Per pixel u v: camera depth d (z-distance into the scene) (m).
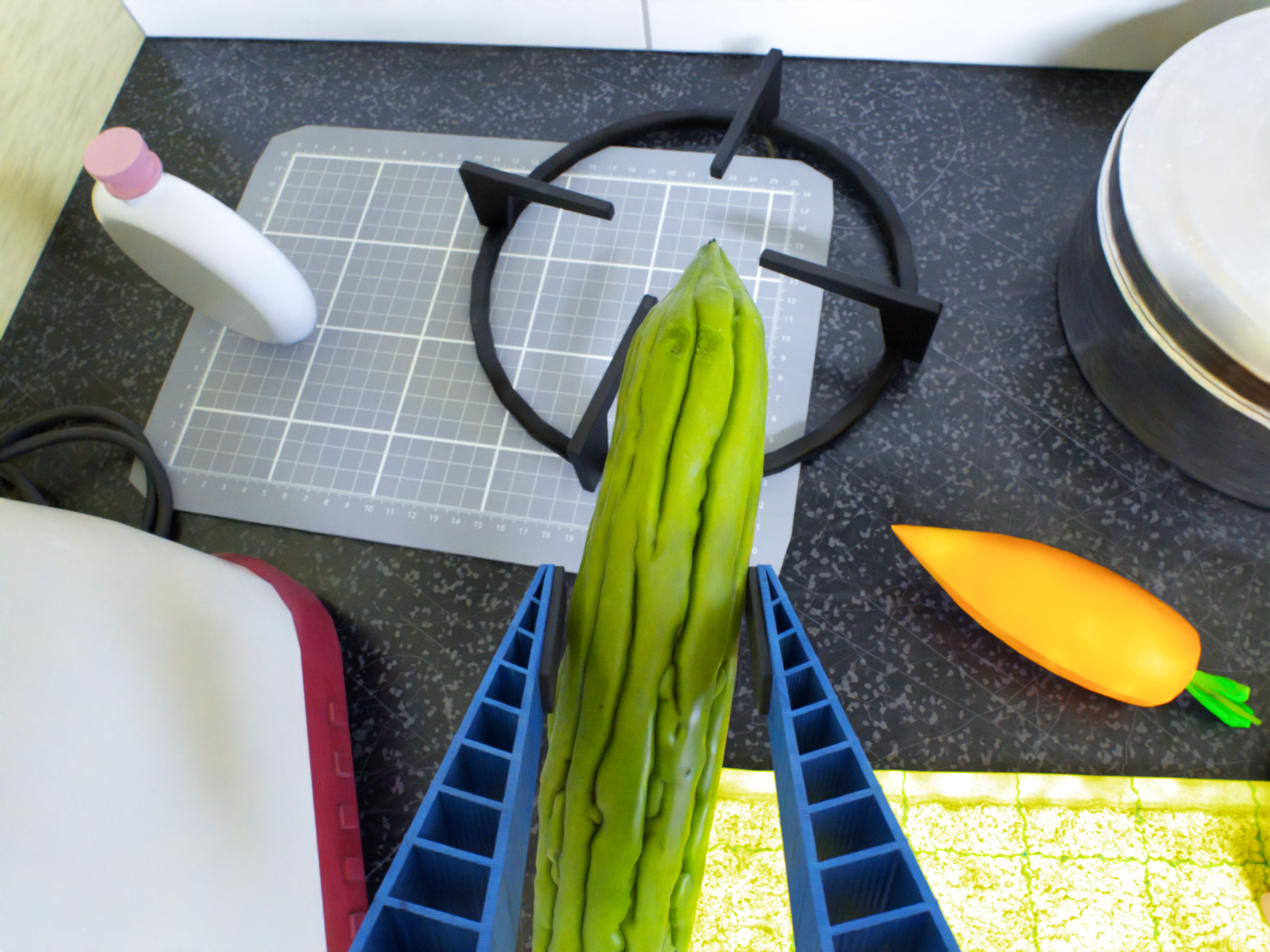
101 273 0.450
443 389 0.400
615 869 0.169
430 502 0.381
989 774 0.318
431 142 0.455
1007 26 0.418
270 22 0.487
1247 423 0.309
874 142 0.431
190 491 0.394
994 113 0.430
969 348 0.385
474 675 0.354
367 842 0.335
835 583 0.353
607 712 0.169
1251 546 0.342
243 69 0.493
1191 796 0.308
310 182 0.454
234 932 0.240
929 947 0.117
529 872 0.325
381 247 0.434
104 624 0.231
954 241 0.406
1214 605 0.335
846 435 0.376
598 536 0.176
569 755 0.175
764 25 0.440
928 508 0.361
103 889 0.205
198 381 0.416
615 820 0.168
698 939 0.308
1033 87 0.434
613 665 0.170
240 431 0.403
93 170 0.312
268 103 0.481
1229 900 0.295
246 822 0.259
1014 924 0.299
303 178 0.455
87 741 0.214
